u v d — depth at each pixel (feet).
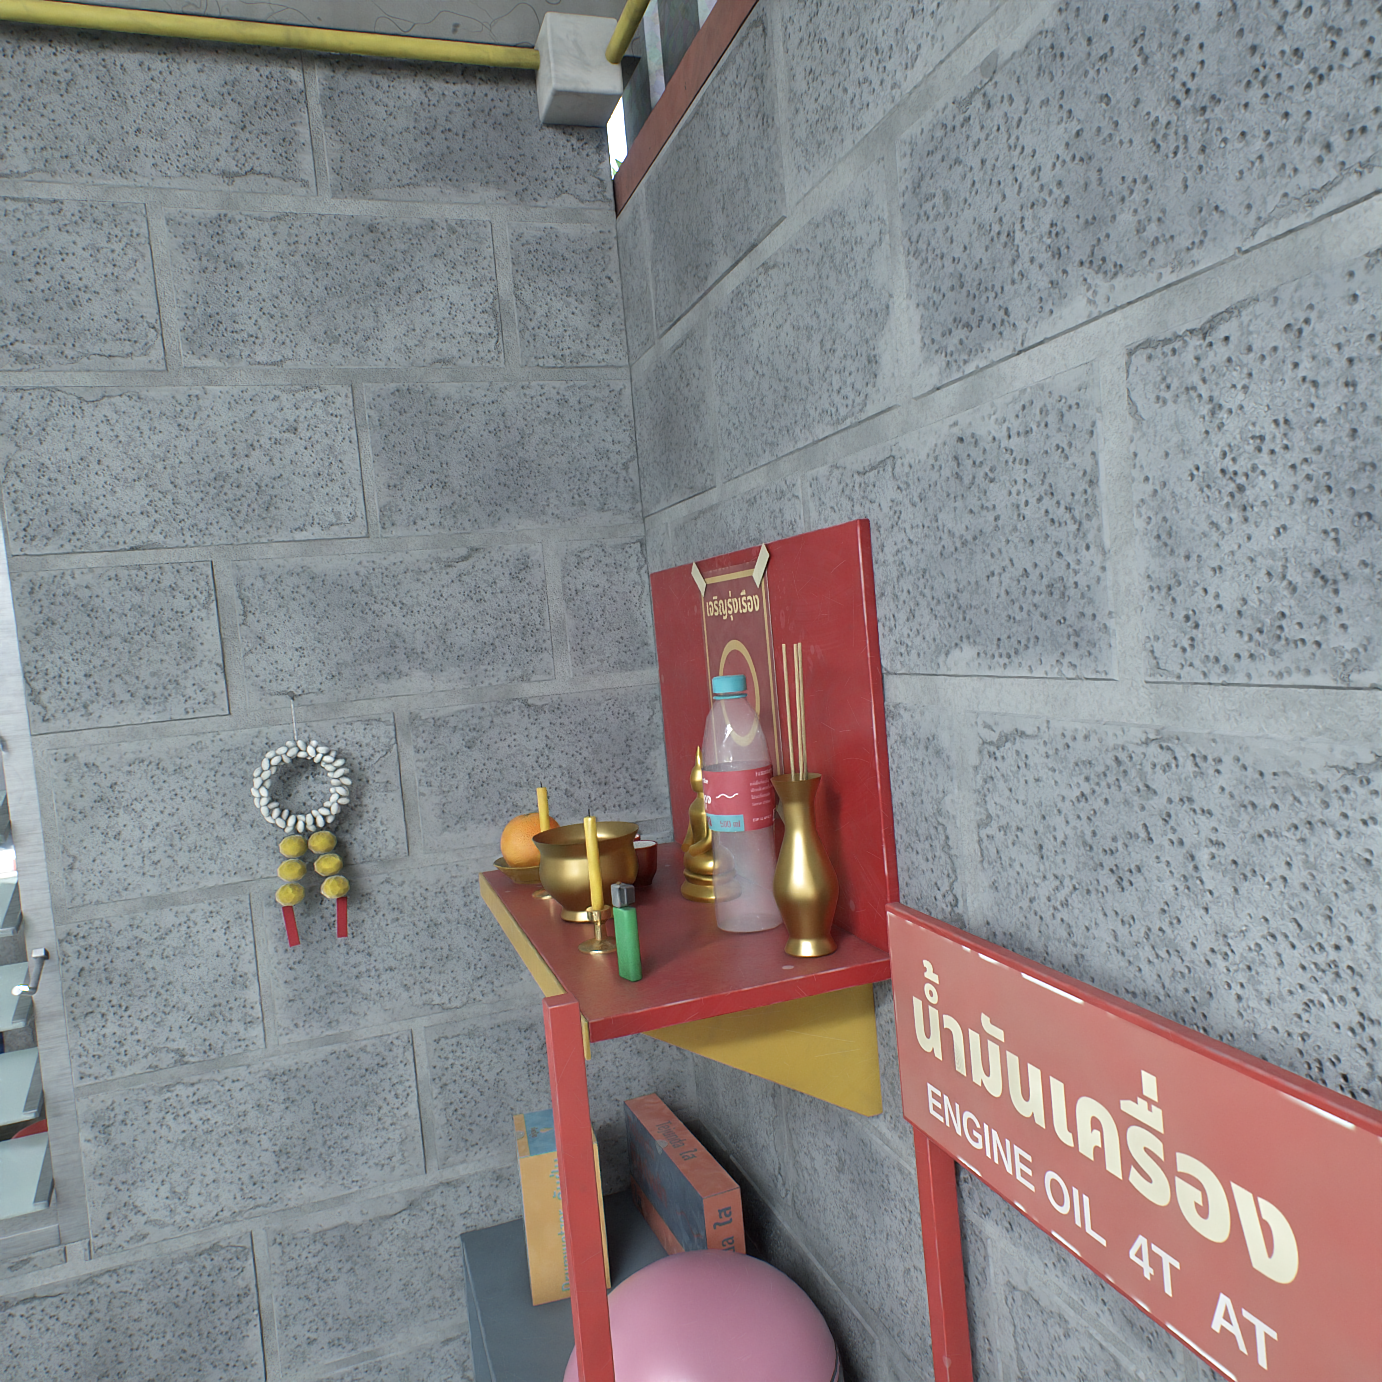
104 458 4.046
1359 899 1.574
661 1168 4.163
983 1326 2.713
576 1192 2.380
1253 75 1.605
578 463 4.622
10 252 3.937
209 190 4.141
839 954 2.933
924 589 2.596
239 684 4.223
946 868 2.637
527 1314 3.915
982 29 2.192
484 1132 4.571
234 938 4.238
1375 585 1.499
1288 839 1.677
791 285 3.109
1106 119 1.885
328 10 4.251
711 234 3.635
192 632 4.154
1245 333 1.660
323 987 4.345
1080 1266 2.299
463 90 4.428
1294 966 1.695
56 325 3.987
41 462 3.982
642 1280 3.283
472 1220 4.570
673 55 4.300
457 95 4.421
